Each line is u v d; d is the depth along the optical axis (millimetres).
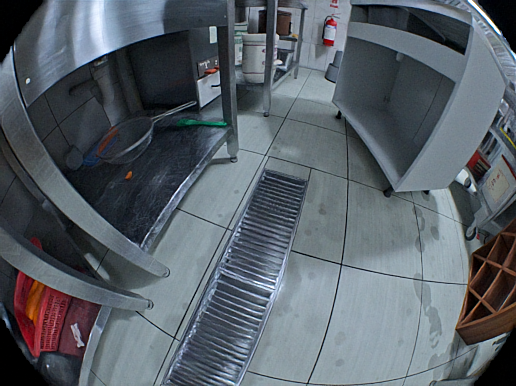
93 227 196
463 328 193
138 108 796
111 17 92
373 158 854
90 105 493
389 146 748
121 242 264
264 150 837
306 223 601
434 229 570
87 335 148
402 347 288
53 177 114
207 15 257
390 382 206
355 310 408
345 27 1437
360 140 956
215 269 494
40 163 90
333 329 377
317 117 1089
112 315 339
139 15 130
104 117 601
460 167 470
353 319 390
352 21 597
